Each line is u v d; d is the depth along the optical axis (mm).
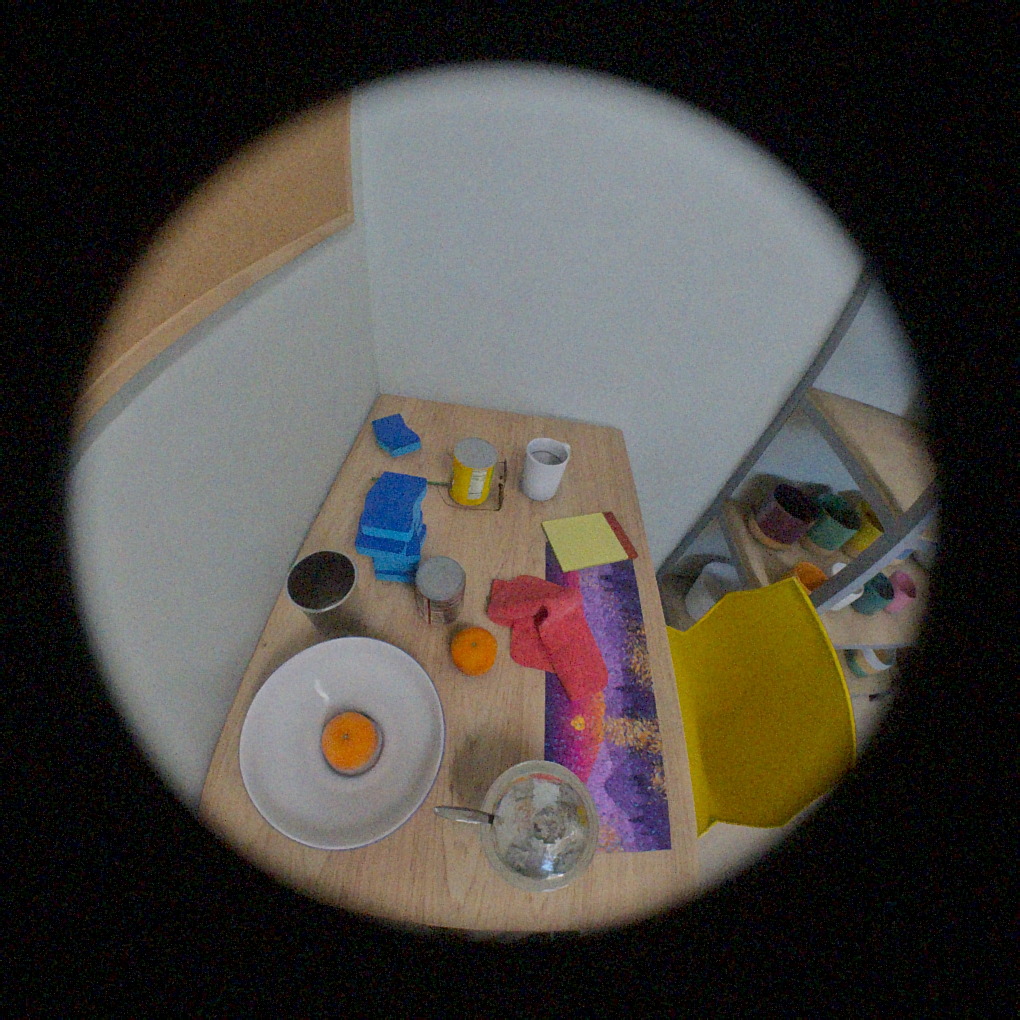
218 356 364
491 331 809
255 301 406
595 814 346
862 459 643
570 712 490
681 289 710
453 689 493
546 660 529
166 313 270
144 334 252
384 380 916
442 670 507
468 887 351
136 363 245
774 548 990
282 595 544
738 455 1000
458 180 605
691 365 826
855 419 752
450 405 908
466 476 644
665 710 505
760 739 602
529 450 713
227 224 312
